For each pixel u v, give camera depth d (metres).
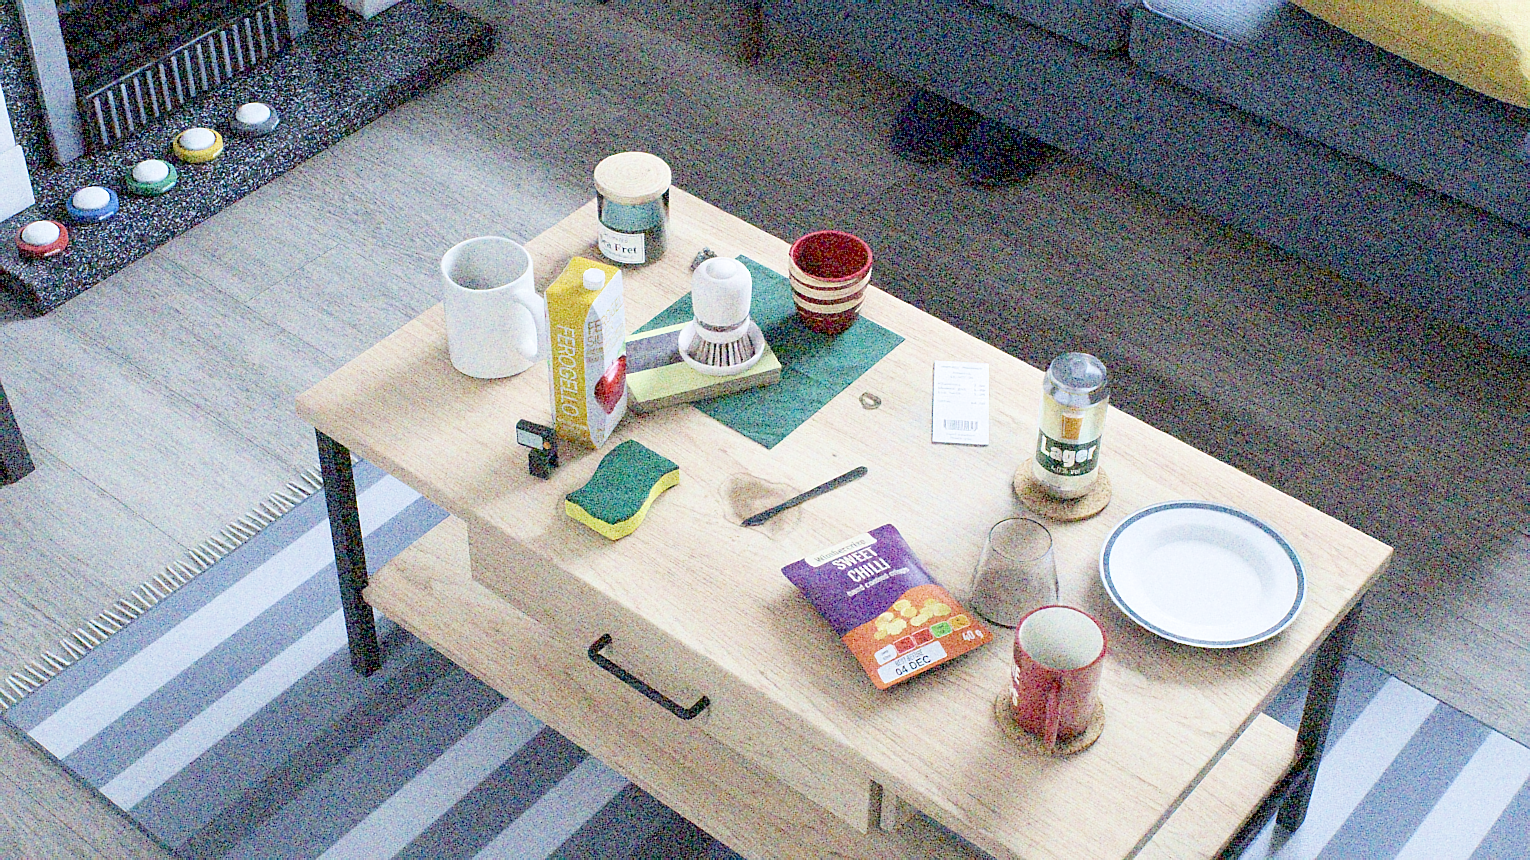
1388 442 3.003
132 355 3.114
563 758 2.581
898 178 3.440
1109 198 3.406
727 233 2.622
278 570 2.800
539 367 2.441
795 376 2.431
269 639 2.714
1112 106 3.165
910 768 2.031
